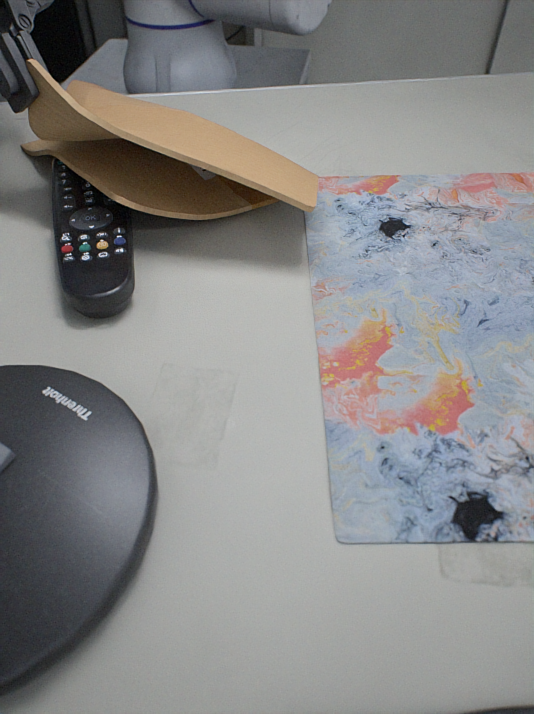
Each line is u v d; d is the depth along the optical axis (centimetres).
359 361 32.9
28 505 24.2
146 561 24.8
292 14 75.5
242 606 23.5
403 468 27.9
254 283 38.0
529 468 27.8
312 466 28.1
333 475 27.7
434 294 36.9
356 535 25.5
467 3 141.3
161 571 24.5
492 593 23.8
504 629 22.8
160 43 88.5
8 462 25.4
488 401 30.7
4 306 36.6
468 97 58.7
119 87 98.7
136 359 33.3
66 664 22.0
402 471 27.8
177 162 47.4
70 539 23.5
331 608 23.4
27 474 25.2
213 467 28.1
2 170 48.9
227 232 42.2
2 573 22.4
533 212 43.5
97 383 29.9
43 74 35.4
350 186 46.4
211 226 42.7
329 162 49.4
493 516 26.0
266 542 25.4
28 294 37.4
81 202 41.0
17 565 22.6
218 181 46.3
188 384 31.9
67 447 26.5
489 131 53.3
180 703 21.1
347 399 30.9
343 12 139.3
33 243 41.4
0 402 28.5
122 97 45.6
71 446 26.5
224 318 35.7
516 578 24.2
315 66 147.9
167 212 39.6
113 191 38.3
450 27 144.9
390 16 141.3
